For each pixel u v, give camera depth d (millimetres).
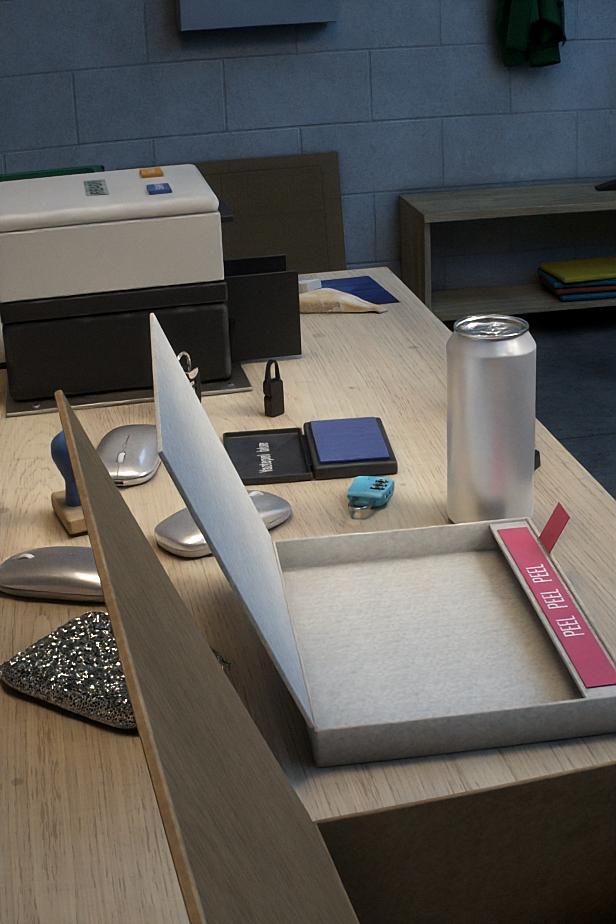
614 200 4235
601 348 4306
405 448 1230
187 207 1328
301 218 4318
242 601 747
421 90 4290
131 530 479
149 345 1371
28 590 992
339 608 962
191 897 241
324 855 549
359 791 771
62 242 1317
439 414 1303
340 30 4173
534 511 1100
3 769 802
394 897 611
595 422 3734
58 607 985
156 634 391
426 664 889
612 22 4318
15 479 1202
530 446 1042
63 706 854
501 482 1038
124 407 1356
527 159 4438
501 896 627
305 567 1020
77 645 895
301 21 4030
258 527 962
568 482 1148
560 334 4450
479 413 1019
